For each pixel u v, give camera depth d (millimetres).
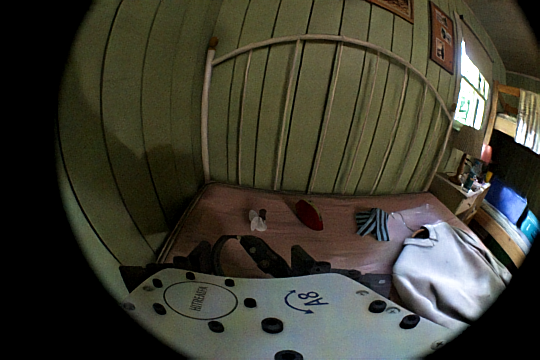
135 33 143
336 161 746
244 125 647
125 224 151
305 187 771
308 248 387
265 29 537
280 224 463
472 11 492
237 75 582
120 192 164
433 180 864
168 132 382
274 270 86
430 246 320
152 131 301
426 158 829
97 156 101
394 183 852
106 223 85
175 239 284
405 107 704
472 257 201
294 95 672
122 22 87
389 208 610
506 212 417
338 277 56
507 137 815
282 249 369
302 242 406
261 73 592
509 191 465
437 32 572
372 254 371
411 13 532
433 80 676
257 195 582
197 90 532
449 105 738
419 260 294
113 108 145
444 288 145
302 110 656
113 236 92
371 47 563
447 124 773
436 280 187
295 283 50
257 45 516
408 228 479
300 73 609
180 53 352
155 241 253
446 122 772
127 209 178
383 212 509
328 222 506
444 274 216
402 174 833
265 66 593
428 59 636
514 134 479
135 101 216
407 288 201
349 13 544
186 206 497
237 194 557
